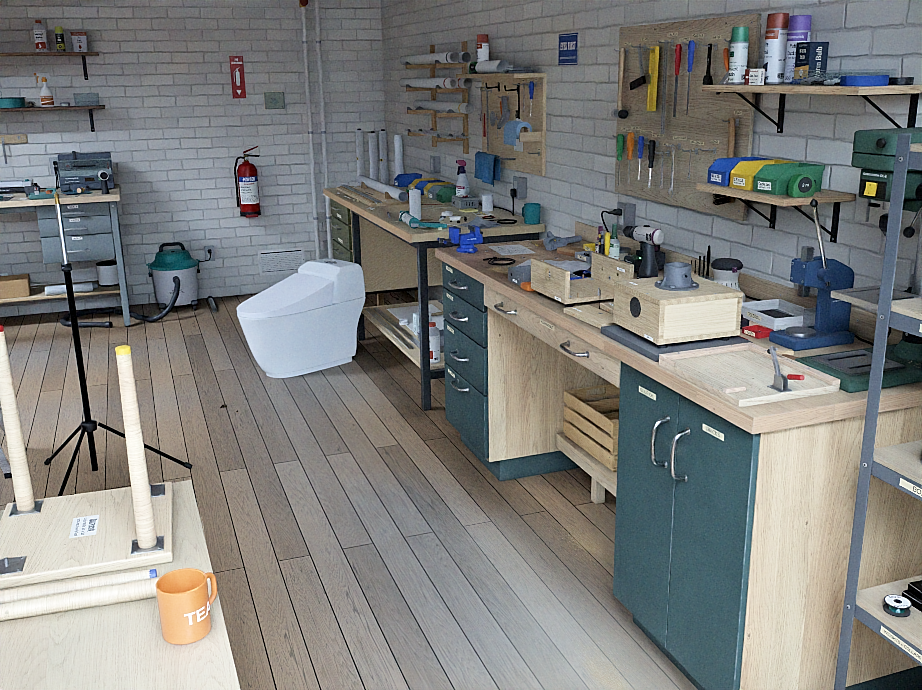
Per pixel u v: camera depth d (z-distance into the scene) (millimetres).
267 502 3655
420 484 3791
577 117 4143
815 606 2241
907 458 1944
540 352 3697
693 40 3160
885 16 2437
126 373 1671
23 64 6217
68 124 6406
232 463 4028
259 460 4055
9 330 6228
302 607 2930
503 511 3546
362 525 3455
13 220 6446
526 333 3653
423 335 4503
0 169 6335
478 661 2647
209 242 6943
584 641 2731
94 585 1648
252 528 3447
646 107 3529
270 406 4714
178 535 1863
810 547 2183
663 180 3474
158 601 1496
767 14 2872
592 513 3518
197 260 6709
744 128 2988
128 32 6384
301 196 7089
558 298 2958
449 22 5563
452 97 5661
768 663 2237
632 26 3558
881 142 2033
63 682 1415
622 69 3613
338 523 3474
